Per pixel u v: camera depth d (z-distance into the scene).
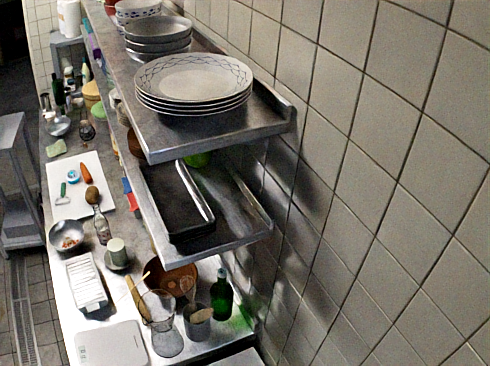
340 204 0.576
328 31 0.493
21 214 2.176
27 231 2.147
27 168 2.919
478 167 0.332
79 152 1.756
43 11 2.007
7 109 3.696
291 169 0.689
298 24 0.550
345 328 0.642
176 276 1.238
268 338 1.043
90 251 1.299
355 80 0.474
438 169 0.384
